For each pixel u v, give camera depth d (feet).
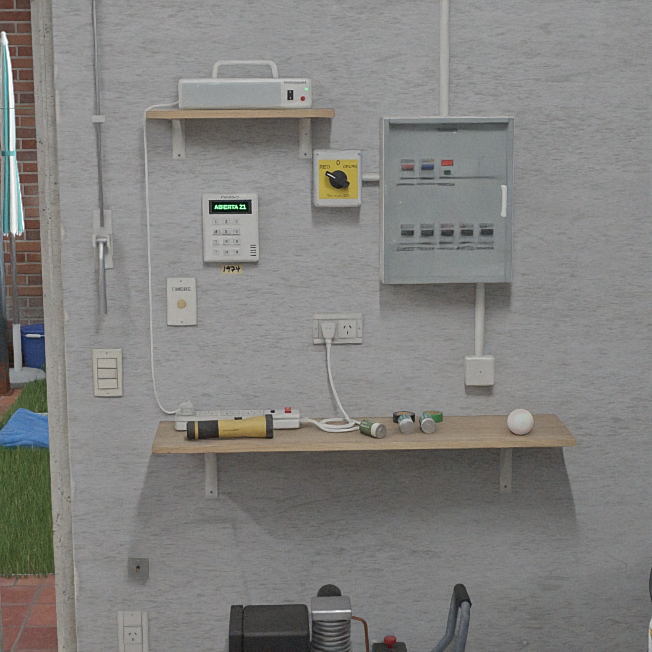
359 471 11.052
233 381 10.882
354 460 11.034
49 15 10.550
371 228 10.721
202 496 11.032
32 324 28.954
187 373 10.855
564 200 10.748
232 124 10.539
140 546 11.081
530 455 11.090
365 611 11.257
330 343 10.764
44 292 11.225
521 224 10.766
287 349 10.856
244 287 10.758
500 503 11.148
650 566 11.295
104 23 10.370
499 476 11.109
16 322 27.117
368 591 11.228
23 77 28.357
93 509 11.012
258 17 10.410
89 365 10.811
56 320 10.954
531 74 10.570
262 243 10.705
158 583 11.141
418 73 10.533
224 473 11.007
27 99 28.438
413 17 10.459
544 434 10.399
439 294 10.833
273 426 10.277
